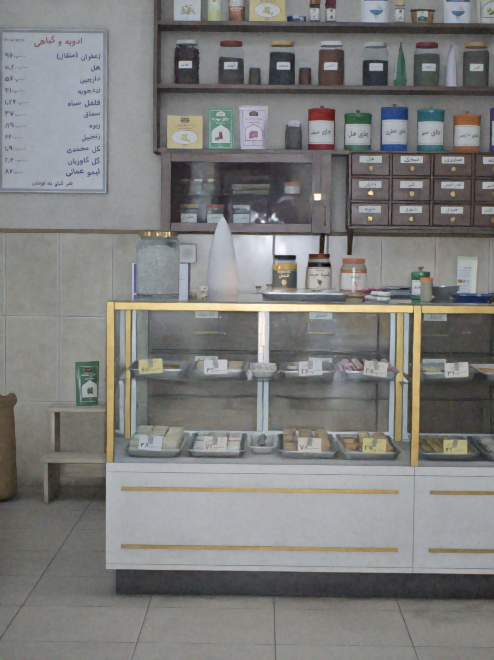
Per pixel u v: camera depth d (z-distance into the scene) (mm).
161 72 6623
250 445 4894
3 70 6618
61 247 6679
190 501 4657
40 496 6471
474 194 6452
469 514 4649
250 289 6681
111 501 4660
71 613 4463
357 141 6461
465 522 4651
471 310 4607
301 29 6504
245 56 6614
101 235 6673
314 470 4646
